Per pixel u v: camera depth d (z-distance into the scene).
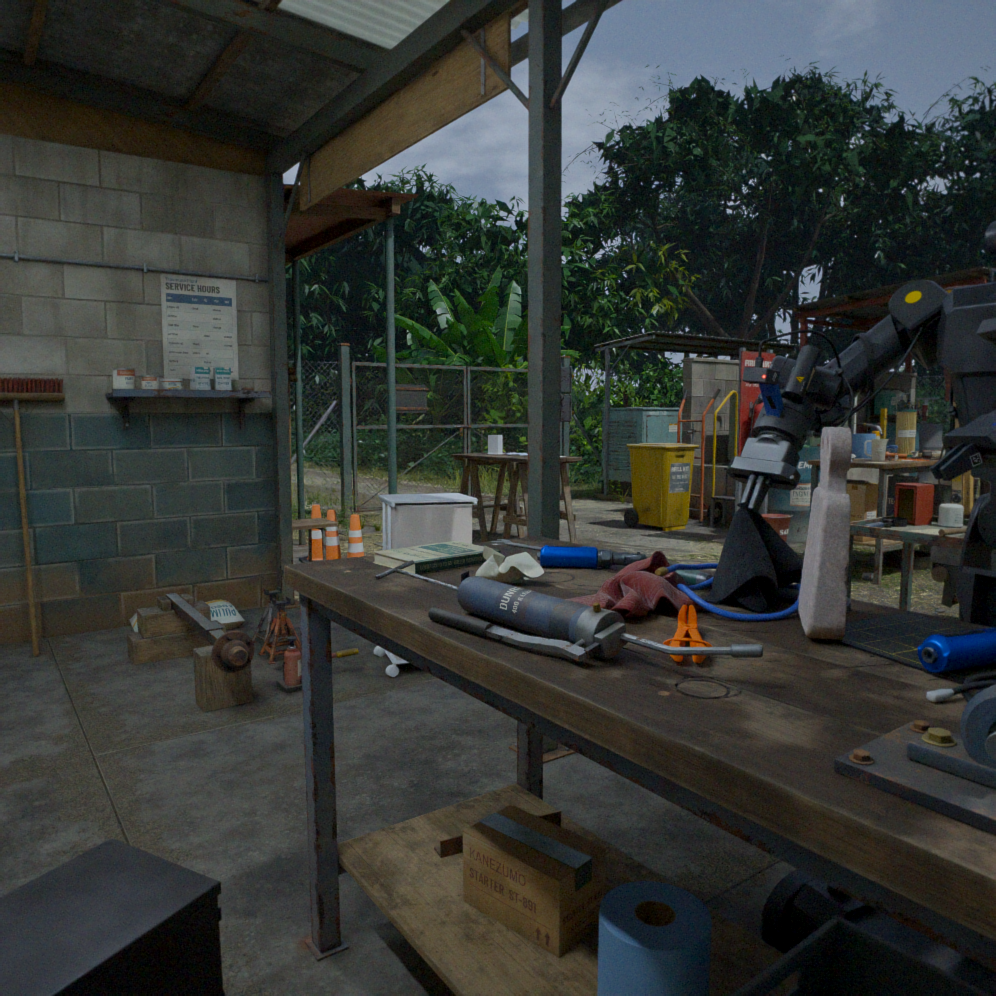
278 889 1.876
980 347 1.311
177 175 4.223
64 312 3.961
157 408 4.268
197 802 2.304
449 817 1.807
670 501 7.750
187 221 4.272
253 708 3.063
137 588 4.289
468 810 1.840
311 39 3.222
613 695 0.848
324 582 1.430
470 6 2.683
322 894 1.628
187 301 4.306
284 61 3.641
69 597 4.090
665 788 0.782
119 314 4.114
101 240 4.034
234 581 4.605
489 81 2.763
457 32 2.799
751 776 0.660
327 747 1.607
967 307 1.324
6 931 0.886
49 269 3.903
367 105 3.468
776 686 0.871
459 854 1.652
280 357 4.547
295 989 1.539
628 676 0.910
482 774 2.498
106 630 4.176
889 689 0.857
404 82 3.227
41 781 2.424
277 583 4.762
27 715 2.967
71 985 0.806
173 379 4.155
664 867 1.970
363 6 3.134
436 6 3.100
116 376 3.992
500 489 7.644
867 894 0.605
